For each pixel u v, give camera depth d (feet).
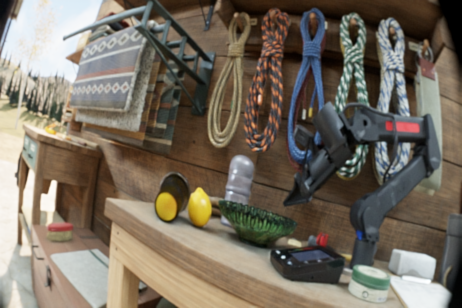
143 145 3.909
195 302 1.362
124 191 4.368
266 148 2.553
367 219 1.406
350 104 1.545
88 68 3.466
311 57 2.377
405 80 2.253
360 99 2.058
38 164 3.384
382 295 0.954
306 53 2.371
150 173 4.062
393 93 2.023
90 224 4.776
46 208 8.054
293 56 3.077
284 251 1.455
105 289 2.642
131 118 2.978
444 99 1.891
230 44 2.956
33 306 2.928
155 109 3.318
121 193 4.411
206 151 3.564
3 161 10.462
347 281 1.327
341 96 2.195
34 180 3.371
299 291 1.065
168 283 1.473
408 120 1.400
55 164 3.789
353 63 2.137
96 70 3.279
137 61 2.756
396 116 1.436
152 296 3.082
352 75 2.294
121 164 4.506
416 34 1.913
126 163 4.426
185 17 4.170
